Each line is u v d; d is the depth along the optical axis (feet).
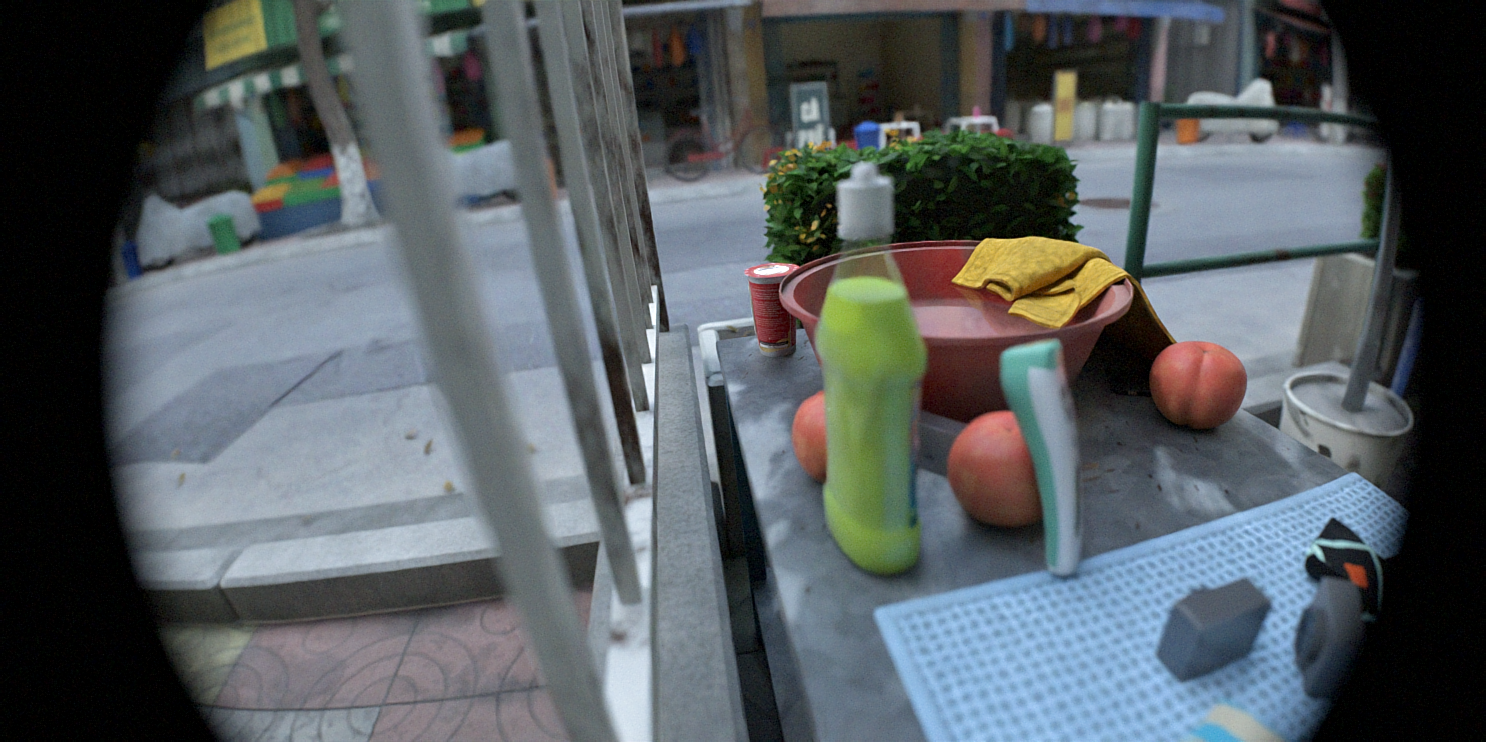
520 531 0.555
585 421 1.001
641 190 3.330
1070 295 1.988
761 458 1.728
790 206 3.552
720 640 1.443
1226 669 0.910
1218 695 0.868
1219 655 0.898
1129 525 1.304
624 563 1.130
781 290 2.060
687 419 2.556
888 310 1.045
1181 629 0.891
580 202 1.277
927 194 3.550
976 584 1.199
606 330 1.399
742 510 2.955
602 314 1.382
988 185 3.544
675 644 1.442
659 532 1.858
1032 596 1.141
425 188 0.426
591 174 1.666
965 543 1.318
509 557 0.565
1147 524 1.298
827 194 3.449
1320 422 3.440
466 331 0.474
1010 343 1.468
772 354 2.446
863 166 1.019
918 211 3.583
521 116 0.805
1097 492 1.431
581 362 0.960
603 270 1.343
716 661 1.385
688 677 1.347
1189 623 0.872
